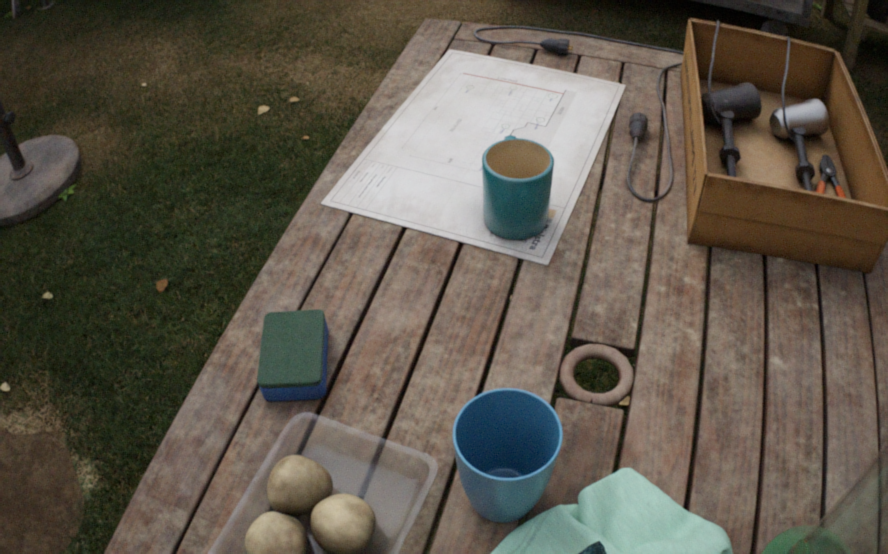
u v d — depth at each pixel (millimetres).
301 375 706
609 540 591
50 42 3027
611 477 626
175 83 2578
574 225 880
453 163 970
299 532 572
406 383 745
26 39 3118
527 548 595
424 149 995
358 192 939
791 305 772
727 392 699
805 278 799
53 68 2815
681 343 747
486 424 614
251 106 2412
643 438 672
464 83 1109
